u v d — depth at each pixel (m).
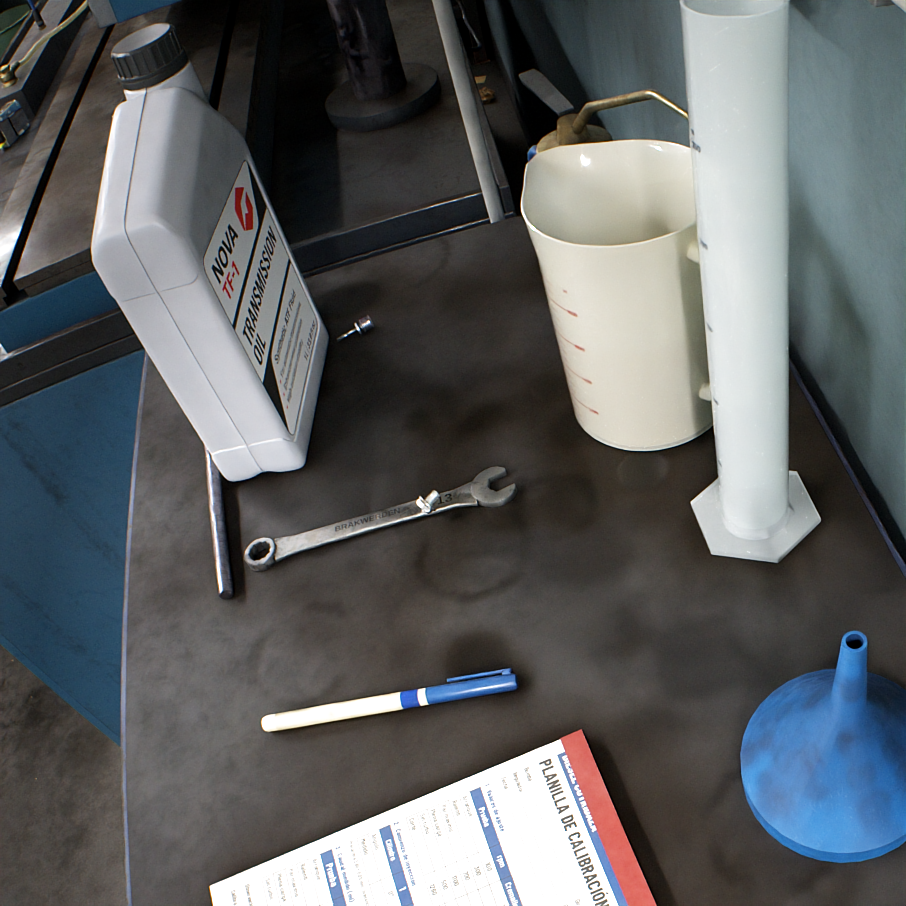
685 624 0.524
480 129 0.693
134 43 0.403
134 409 0.848
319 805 0.465
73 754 1.446
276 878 0.437
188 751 0.479
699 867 0.454
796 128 0.511
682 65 0.690
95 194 0.787
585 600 0.531
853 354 0.551
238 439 0.544
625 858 0.447
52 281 0.740
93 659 1.094
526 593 0.533
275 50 1.064
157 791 0.466
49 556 0.937
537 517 0.561
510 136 2.411
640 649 0.516
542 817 0.457
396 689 0.501
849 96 0.430
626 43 0.853
